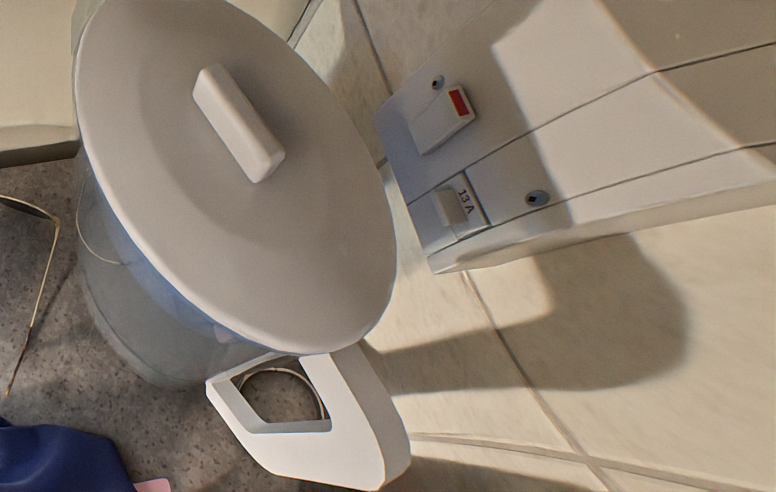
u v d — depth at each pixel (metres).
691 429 0.214
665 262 0.207
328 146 0.193
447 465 0.298
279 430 0.271
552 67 0.194
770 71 0.176
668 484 0.224
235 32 0.212
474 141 0.218
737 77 0.176
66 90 0.409
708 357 0.206
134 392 0.394
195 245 0.183
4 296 0.419
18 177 0.454
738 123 0.172
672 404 0.215
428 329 0.292
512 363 0.251
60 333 0.409
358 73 0.323
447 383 0.286
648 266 0.209
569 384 0.234
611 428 0.229
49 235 0.436
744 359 0.202
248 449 0.323
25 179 0.453
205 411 0.389
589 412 0.232
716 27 0.181
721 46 0.179
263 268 0.179
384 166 0.310
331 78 0.351
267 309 0.177
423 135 0.236
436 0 0.264
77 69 0.213
